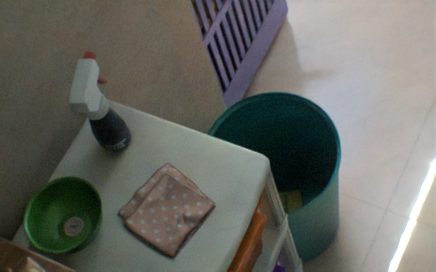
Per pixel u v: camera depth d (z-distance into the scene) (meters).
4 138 1.048
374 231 1.626
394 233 1.617
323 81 1.811
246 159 1.071
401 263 1.586
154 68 1.338
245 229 1.032
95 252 1.051
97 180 1.100
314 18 1.896
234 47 1.688
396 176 1.672
